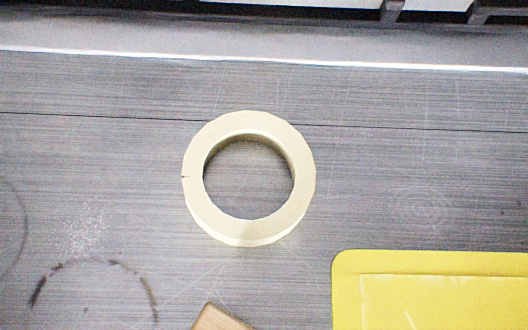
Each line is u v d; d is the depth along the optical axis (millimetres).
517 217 479
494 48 503
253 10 485
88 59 493
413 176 483
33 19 491
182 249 463
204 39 494
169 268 459
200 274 459
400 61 497
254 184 476
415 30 503
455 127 493
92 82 489
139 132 481
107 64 492
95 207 467
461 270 463
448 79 502
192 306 454
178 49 491
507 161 488
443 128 492
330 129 488
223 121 461
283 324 454
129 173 474
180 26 496
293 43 497
